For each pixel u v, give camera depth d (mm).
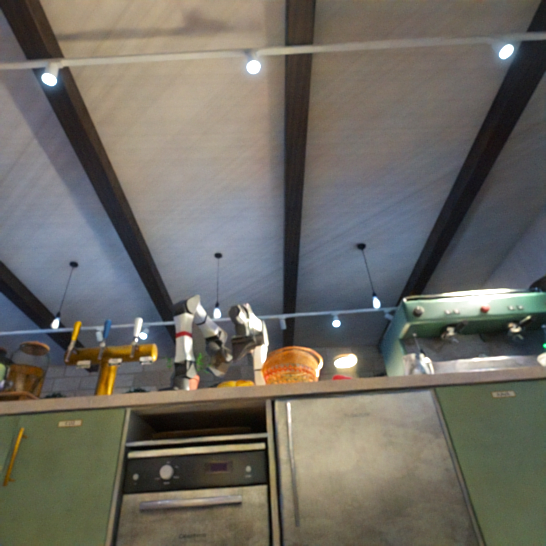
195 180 3324
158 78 2597
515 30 2486
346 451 1191
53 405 1301
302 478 1150
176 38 2403
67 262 4127
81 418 1285
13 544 1082
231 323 5448
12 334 4933
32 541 1085
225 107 2795
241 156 3150
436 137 3114
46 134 2884
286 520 1088
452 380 1317
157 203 3514
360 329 5844
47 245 3888
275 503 1141
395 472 1153
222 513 1140
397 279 4780
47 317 4823
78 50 2425
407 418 1245
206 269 4376
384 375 5927
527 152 3294
